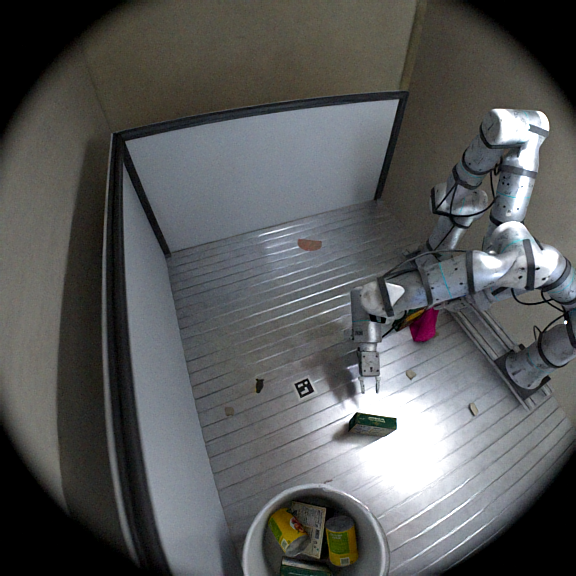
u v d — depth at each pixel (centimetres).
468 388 104.5
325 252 148.2
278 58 160.4
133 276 74.4
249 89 167.8
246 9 134.3
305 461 89.2
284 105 110.6
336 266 142.2
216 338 116.2
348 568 66.7
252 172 131.0
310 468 87.9
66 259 63.3
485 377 107.1
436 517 78.1
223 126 110.3
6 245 41.1
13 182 46.5
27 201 51.1
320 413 100.0
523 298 166.7
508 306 178.8
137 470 33.8
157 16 120.5
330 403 101.1
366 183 165.2
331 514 71.8
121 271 55.6
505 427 94.8
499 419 97.8
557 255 67.8
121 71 132.6
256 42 149.2
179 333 116.0
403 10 161.6
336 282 135.8
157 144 104.9
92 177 99.9
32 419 35.1
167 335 93.1
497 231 73.5
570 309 79.2
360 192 168.8
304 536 66.5
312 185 150.6
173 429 64.8
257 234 155.7
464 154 89.3
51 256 56.4
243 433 94.2
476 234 187.0
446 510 79.2
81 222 78.8
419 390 104.3
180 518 47.0
